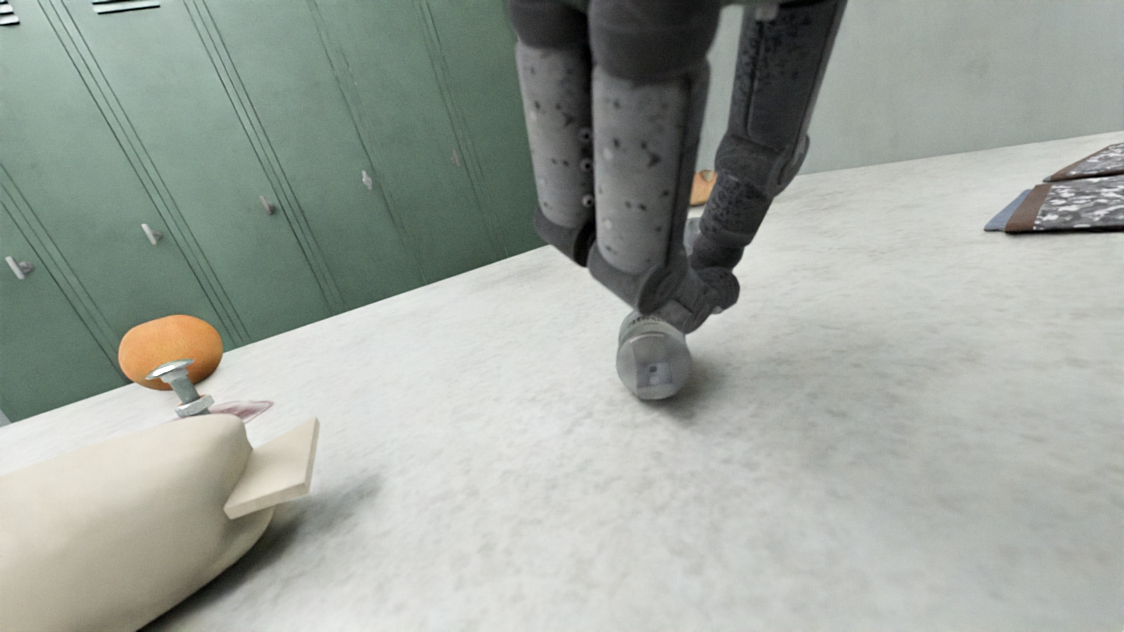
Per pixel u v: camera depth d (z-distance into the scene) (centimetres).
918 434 10.9
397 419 20.5
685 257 9.2
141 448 11.7
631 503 11.3
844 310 18.5
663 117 6.2
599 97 6.5
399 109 134.0
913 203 31.8
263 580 12.4
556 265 48.5
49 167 107.6
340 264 136.6
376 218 137.8
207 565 11.7
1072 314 13.8
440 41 134.4
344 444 19.5
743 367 16.3
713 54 73.3
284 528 14.6
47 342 114.2
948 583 7.5
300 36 121.0
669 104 6.1
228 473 12.4
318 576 12.0
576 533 10.9
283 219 128.4
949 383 12.3
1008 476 9.1
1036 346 12.8
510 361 23.7
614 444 14.0
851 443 11.2
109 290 116.8
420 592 10.5
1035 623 6.7
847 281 21.4
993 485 9.0
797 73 9.9
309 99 124.8
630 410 15.6
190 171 118.0
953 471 9.6
